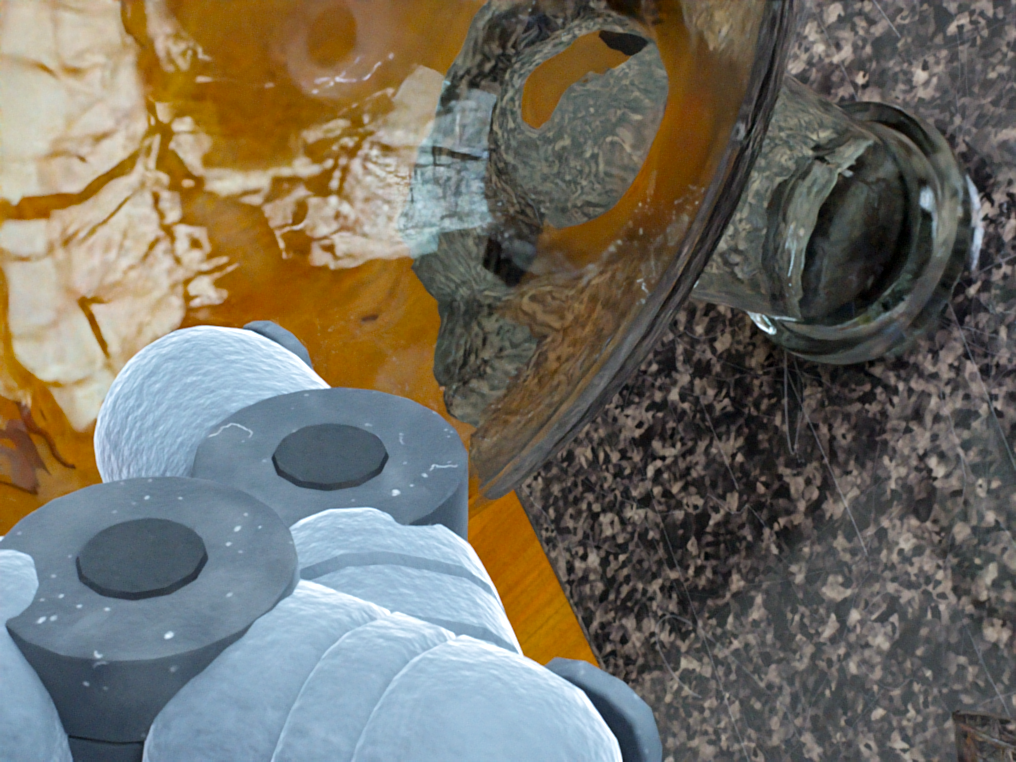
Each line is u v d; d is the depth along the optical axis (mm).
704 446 471
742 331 469
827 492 443
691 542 468
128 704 124
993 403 417
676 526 473
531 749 118
